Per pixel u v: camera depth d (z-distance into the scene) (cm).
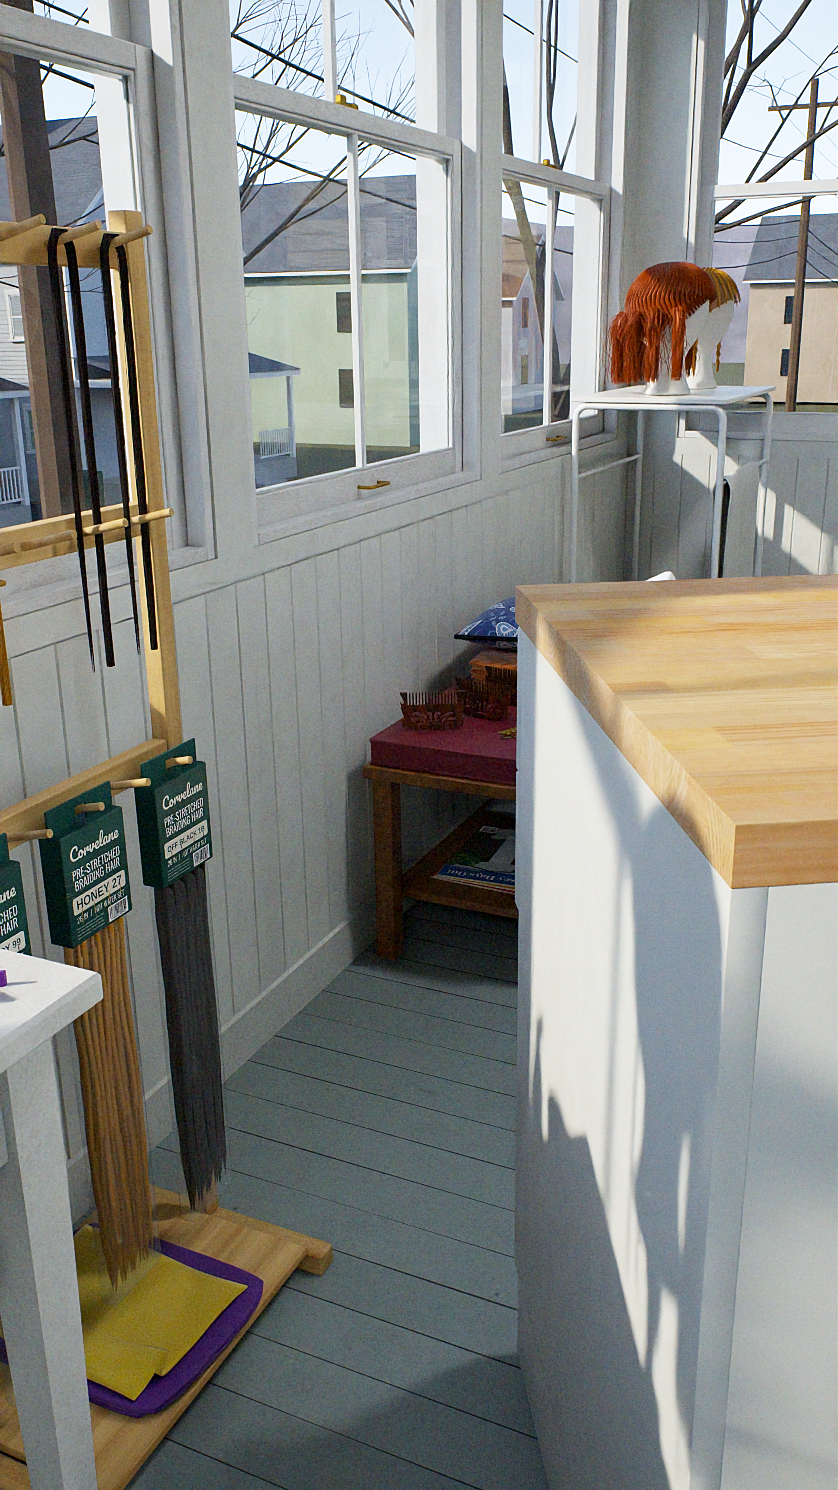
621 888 91.4
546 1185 126.7
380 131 225.3
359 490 234.7
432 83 251.4
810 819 67.5
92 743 166.5
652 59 342.2
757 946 69.5
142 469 135.0
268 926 214.9
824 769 74.9
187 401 180.1
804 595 121.7
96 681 165.7
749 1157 73.9
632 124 343.0
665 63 341.2
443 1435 140.2
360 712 236.6
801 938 69.6
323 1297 160.3
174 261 174.4
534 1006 128.6
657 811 81.3
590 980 102.7
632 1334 94.4
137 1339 145.2
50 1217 93.7
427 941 251.9
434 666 265.3
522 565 306.0
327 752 226.6
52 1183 93.3
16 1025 84.1
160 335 175.9
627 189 346.0
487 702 240.0
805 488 357.6
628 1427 97.1
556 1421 127.5
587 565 353.5
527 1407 143.7
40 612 155.0
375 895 251.6
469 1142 190.1
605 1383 104.3
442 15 249.4
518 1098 141.3
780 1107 73.0
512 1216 174.3
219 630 190.4
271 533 201.9
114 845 133.7
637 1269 92.0
